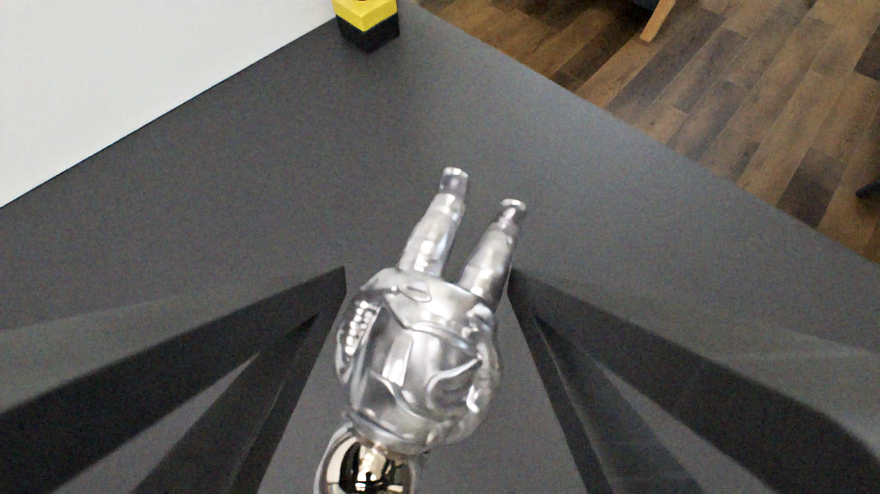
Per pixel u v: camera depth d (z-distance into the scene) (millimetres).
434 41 493
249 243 352
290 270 338
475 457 266
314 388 290
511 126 418
